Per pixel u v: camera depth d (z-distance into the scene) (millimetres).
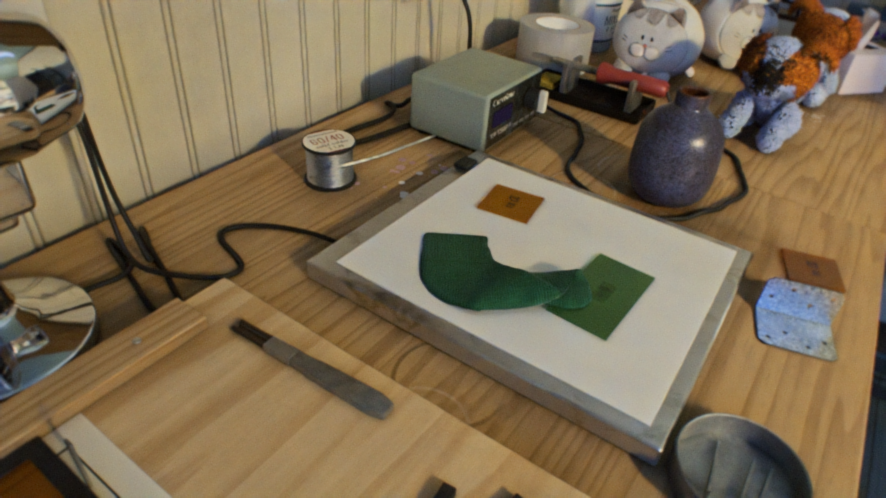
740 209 722
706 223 691
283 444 398
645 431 422
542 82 980
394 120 862
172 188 708
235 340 471
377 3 881
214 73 695
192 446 391
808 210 732
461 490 379
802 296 548
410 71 1015
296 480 377
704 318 525
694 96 638
